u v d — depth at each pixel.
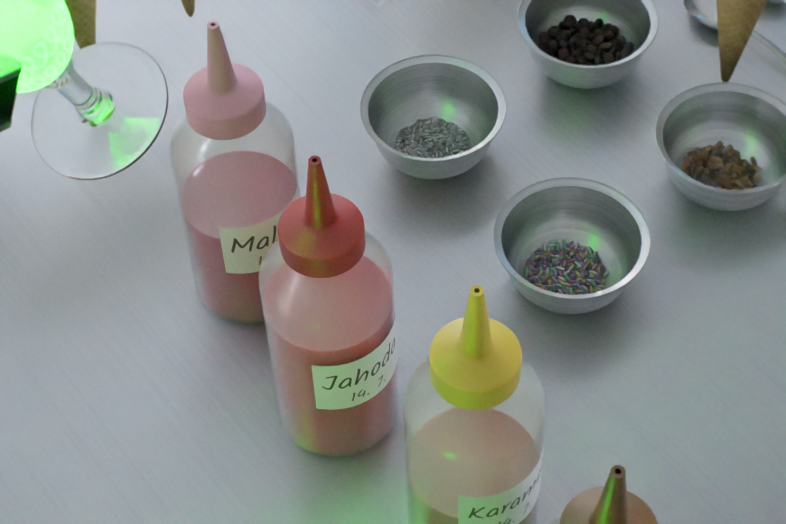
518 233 0.979
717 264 0.983
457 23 1.115
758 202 0.986
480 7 1.124
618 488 0.660
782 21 1.108
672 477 0.894
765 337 0.949
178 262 0.995
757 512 0.880
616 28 1.089
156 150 1.051
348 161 1.041
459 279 0.981
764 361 0.939
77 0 1.006
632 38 1.084
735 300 0.966
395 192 1.024
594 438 0.911
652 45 1.098
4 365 0.951
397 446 0.911
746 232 0.997
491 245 0.996
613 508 0.669
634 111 1.061
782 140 1.011
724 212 1.007
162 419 0.926
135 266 0.994
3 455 0.914
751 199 0.978
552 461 0.902
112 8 1.133
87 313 0.973
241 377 0.942
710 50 1.093
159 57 1.103
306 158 1.044
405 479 0.898
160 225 1.013
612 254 0.979
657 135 0.994
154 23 1.123
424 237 1.002
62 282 0.988
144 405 0.932
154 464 0.908
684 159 1.025
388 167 1.037
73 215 1.020
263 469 0.904
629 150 1.041
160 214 1.018
